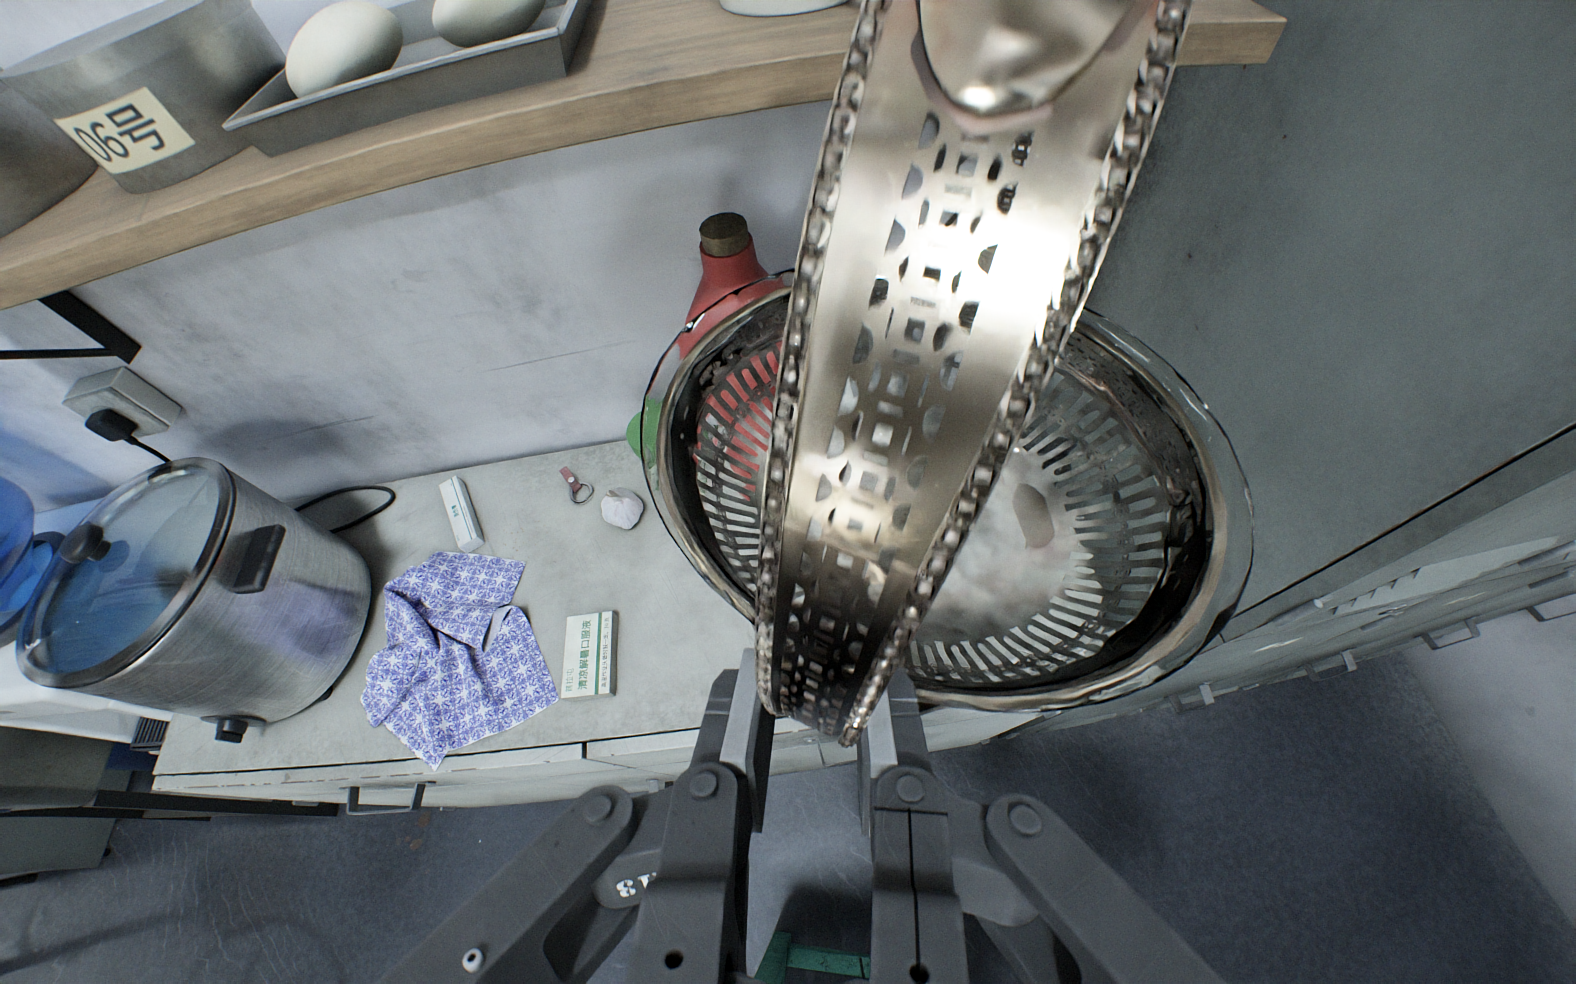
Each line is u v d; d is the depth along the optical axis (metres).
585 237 0.542
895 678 0.122
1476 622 0.969
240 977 1.149
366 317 0.582
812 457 0.060
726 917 0.071
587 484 0.772
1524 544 0.349
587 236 0.541
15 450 0.654
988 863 0.080
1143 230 0.516
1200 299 0.460
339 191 0.270
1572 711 0.898
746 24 0.281
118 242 0.265
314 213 0.473
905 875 0.076
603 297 0.608
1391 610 0.510
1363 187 0.297
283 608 0.565
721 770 0.096
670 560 0.704
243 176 0.265
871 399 0.055
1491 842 1.014
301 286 0.535
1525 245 0.222
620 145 0.469
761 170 0.505
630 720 0.603
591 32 0.306
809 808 1.263
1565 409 0.218
